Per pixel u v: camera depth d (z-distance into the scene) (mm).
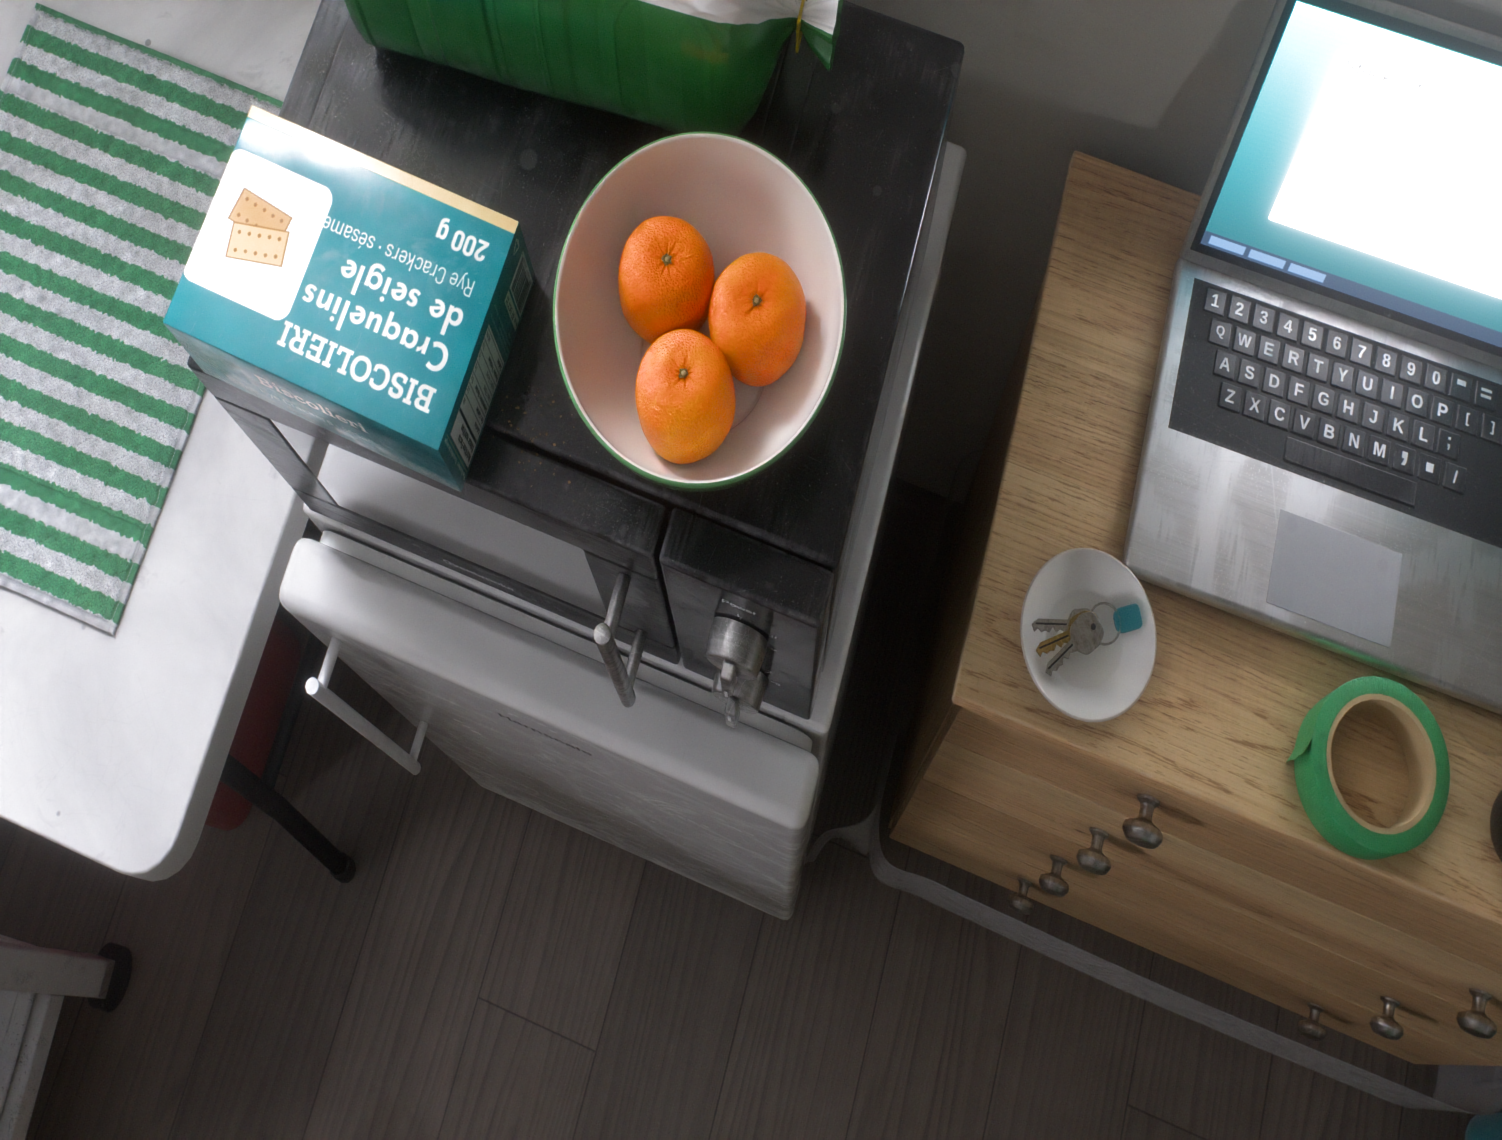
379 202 816
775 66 902
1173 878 1349
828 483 833
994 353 1570
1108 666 1038
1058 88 1147
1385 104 962
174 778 1163
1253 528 1053
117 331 1259
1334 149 997
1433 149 972
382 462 880
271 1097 1808
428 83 905
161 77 1321
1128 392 1098
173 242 1279
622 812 1431
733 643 866
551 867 1871
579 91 861
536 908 1858
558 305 784
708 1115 1790
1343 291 1076
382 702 1931
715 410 779
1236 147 1023
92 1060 1824
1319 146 1000
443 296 801
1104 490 1079
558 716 1073
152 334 1257
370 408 785
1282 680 1040
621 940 1846
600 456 841
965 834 1574
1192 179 1180
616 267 834
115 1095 1813
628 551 833
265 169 823
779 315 790
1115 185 1142
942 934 1838
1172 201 1138
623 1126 1789
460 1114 1798
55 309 1265
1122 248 1128
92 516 1216
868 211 876
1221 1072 1788
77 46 1331
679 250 801
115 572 1204
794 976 1829
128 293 1267
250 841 1888
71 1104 1812
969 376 1641
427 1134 1793
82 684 1185
